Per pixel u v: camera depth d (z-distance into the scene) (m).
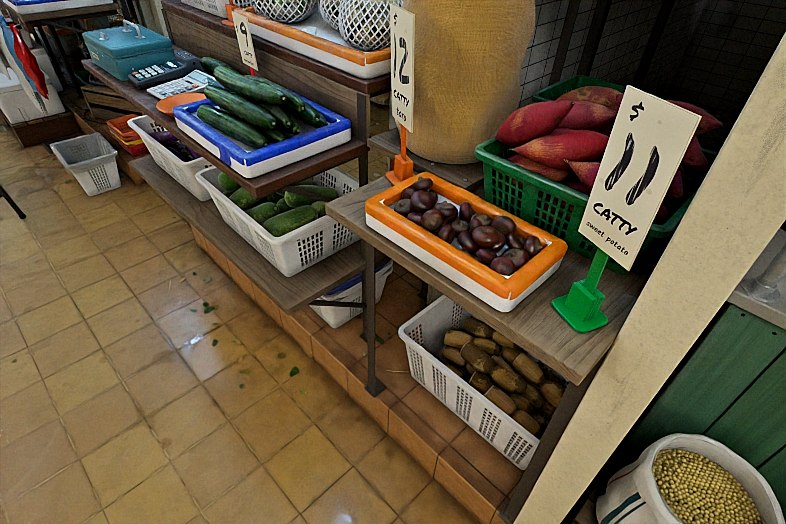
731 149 0.441
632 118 0.486
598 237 0.583
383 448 1.432
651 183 0.488
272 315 1.798
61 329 1.766
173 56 1.411
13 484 1.322
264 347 1.724
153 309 1.858
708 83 2.199
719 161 0.453
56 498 1.296
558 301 0.680
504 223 0.739
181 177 1.554
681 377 0.971
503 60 0.821
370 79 1.008
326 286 1.244
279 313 1.720
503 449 1.250
